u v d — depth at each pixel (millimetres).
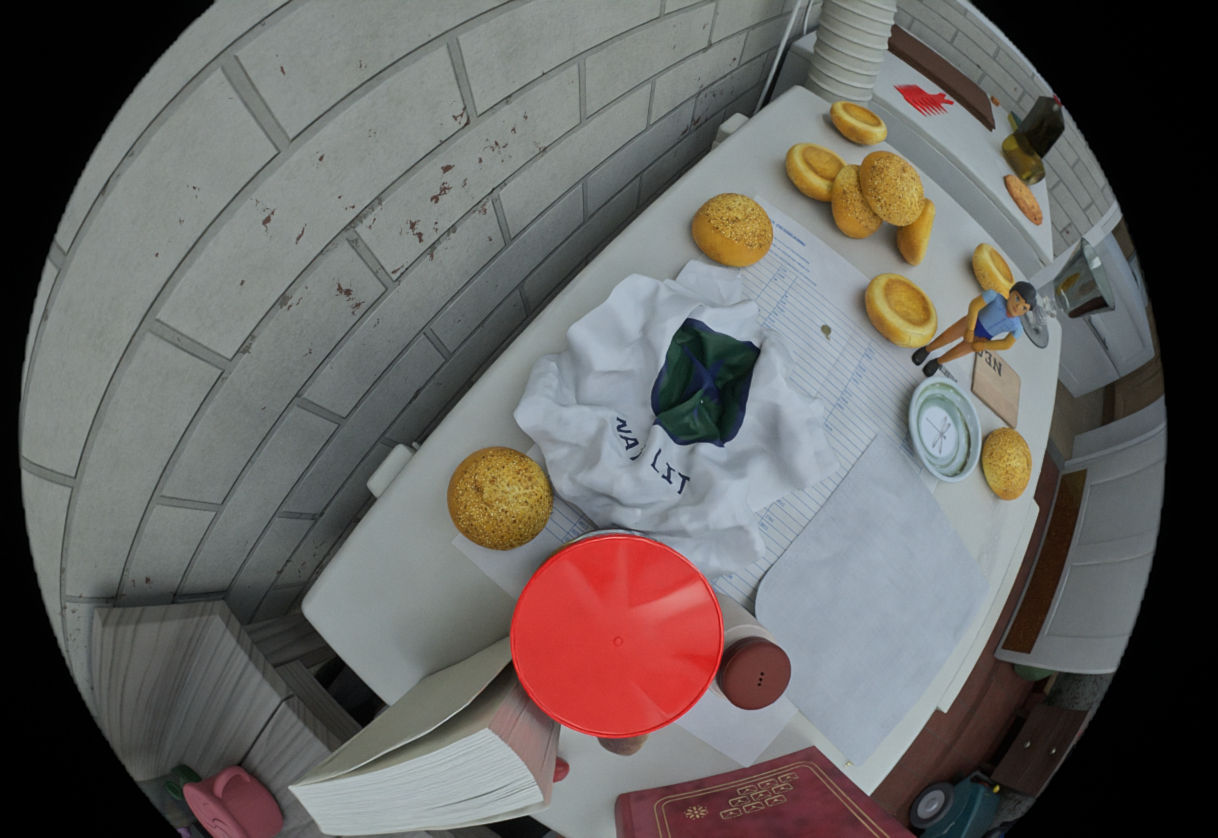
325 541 454
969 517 311
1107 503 764
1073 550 872
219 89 94
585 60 269
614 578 163
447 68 191
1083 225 507
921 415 321
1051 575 937
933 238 374
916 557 304
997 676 1000
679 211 371
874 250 367
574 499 293
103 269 93
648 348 293
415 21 148
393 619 300
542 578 163
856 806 178
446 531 314
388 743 137
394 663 292
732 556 287
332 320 269
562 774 254
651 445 287
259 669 262
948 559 302
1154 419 515
